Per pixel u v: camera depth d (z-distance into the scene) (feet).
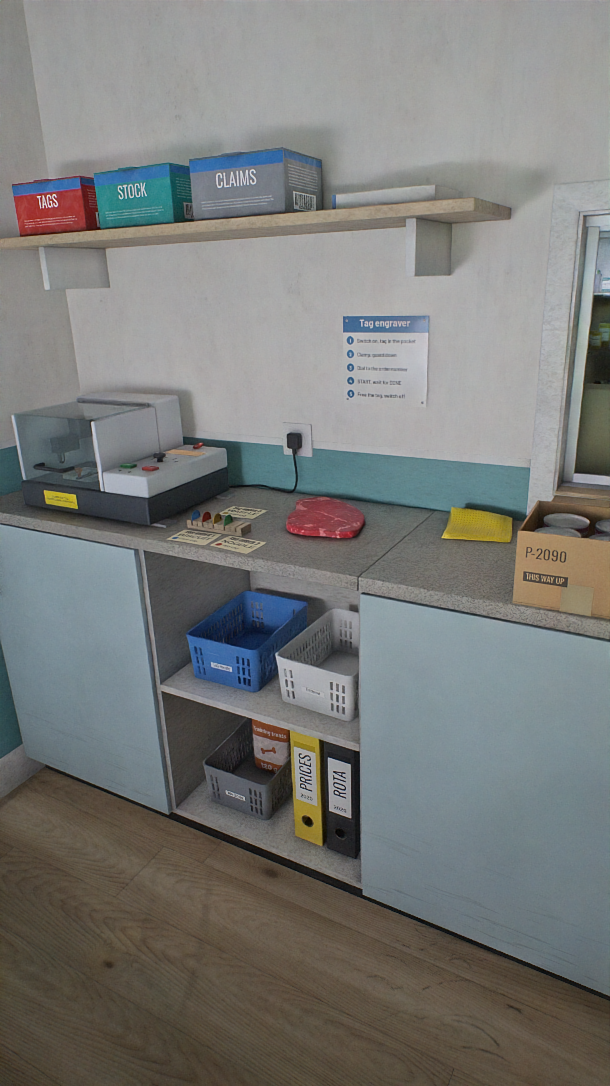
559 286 4.479
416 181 4.734
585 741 3.875
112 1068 4.361
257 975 4.917
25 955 5.125
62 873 5.836
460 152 4.545
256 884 5.663
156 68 5.376
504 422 4.982
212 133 5.330
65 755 6.477
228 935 5.227
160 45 5.299
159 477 5.220
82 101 5.791
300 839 5.633
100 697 5.917
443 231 4.579
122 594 5.346
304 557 4.571
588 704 3.794
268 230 4.737
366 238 5.026
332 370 5.498
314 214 4.299
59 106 5.916
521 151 4.376
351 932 5.217
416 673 4.273
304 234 5.241
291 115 4.995
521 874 4.390
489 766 4.239
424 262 4.364
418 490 5.480
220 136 5.307
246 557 4.618
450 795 4.456
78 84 5.756
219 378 6.041
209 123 5.315
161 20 5.230
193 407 6.281
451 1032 4.502
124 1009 4.716
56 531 5.468
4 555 5.912
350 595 6.042
